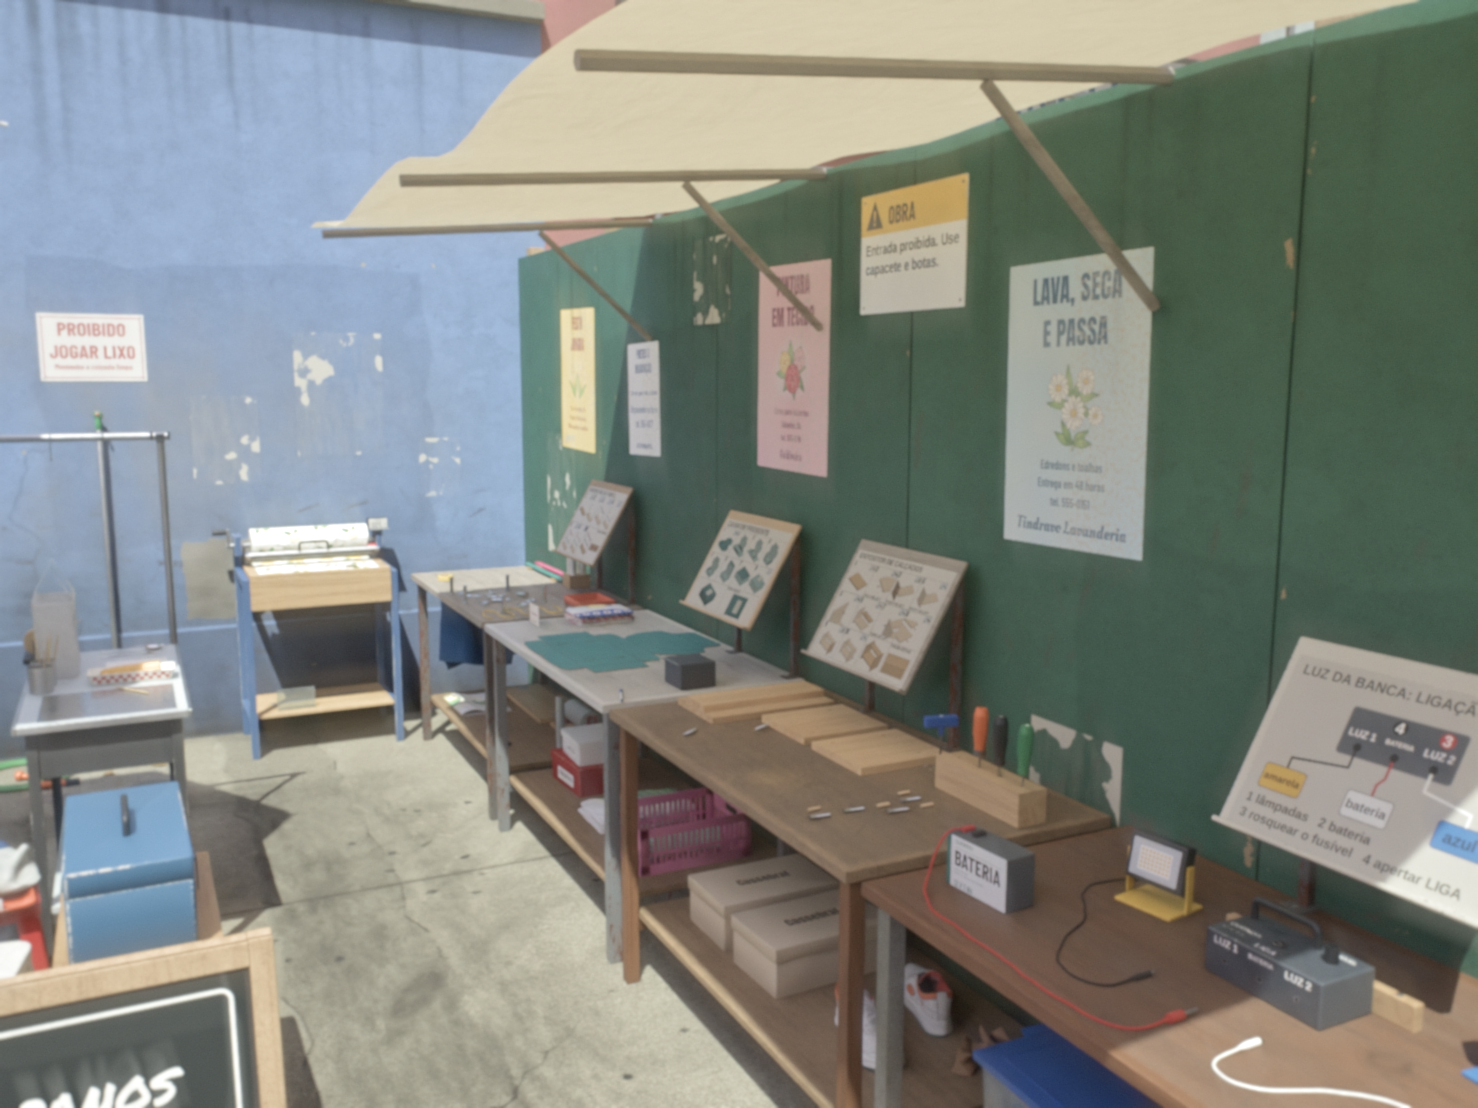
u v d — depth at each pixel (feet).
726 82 6.892
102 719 10.463
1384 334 6.260
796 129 8.315
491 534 19.904
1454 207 5.893
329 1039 10.000
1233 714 7.280
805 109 7.615
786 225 11.707
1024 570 8.903
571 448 17.744
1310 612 6.758
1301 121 6.614
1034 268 8.599
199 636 18.095
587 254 16.640
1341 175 6.420
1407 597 6.238
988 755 9.421
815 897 10.223
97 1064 5.835
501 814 14.501
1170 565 7.648
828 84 7.148
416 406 19.099
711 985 9.571
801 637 11.956
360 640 19.157
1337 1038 5.394
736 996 9.402
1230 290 7.105
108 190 16.847
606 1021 10.288
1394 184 6.160
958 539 9.589
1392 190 6.171
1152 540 7.770
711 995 10.724
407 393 19.011
